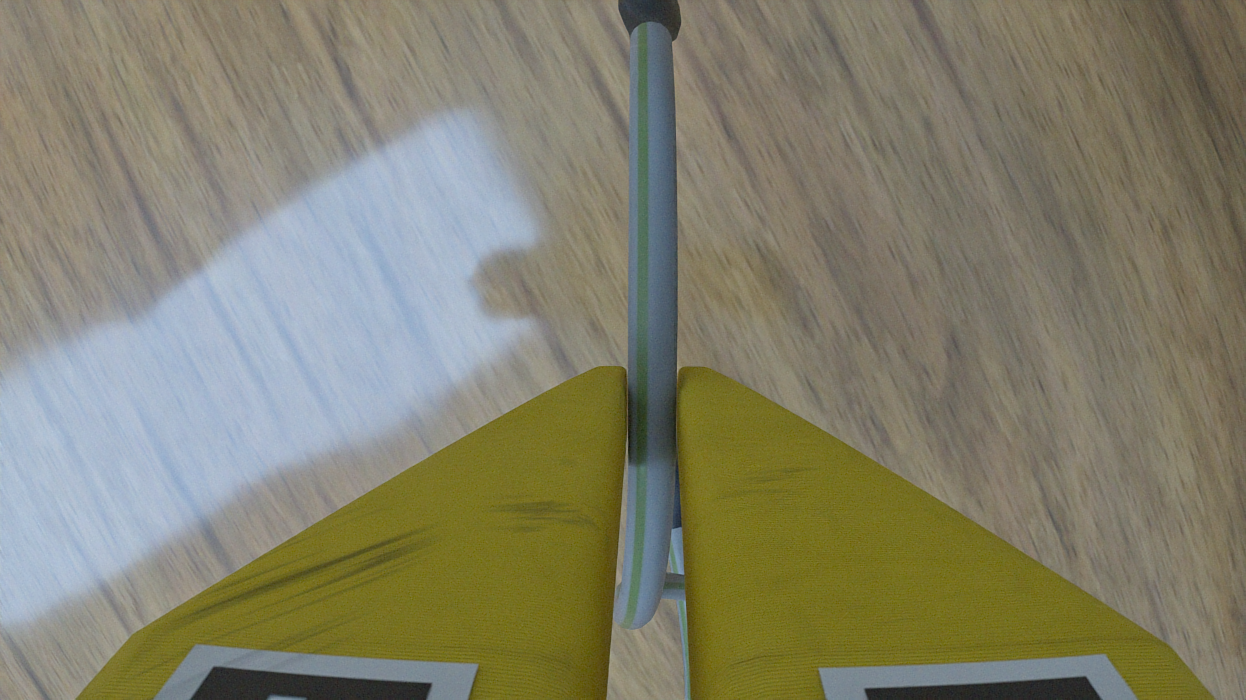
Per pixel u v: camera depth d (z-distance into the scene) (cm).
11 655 26.2
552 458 9.0
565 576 6.6
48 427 25.1
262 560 6.7
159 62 23.6
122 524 25.5
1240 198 24.1
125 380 24.9
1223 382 24.9
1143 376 24.9
